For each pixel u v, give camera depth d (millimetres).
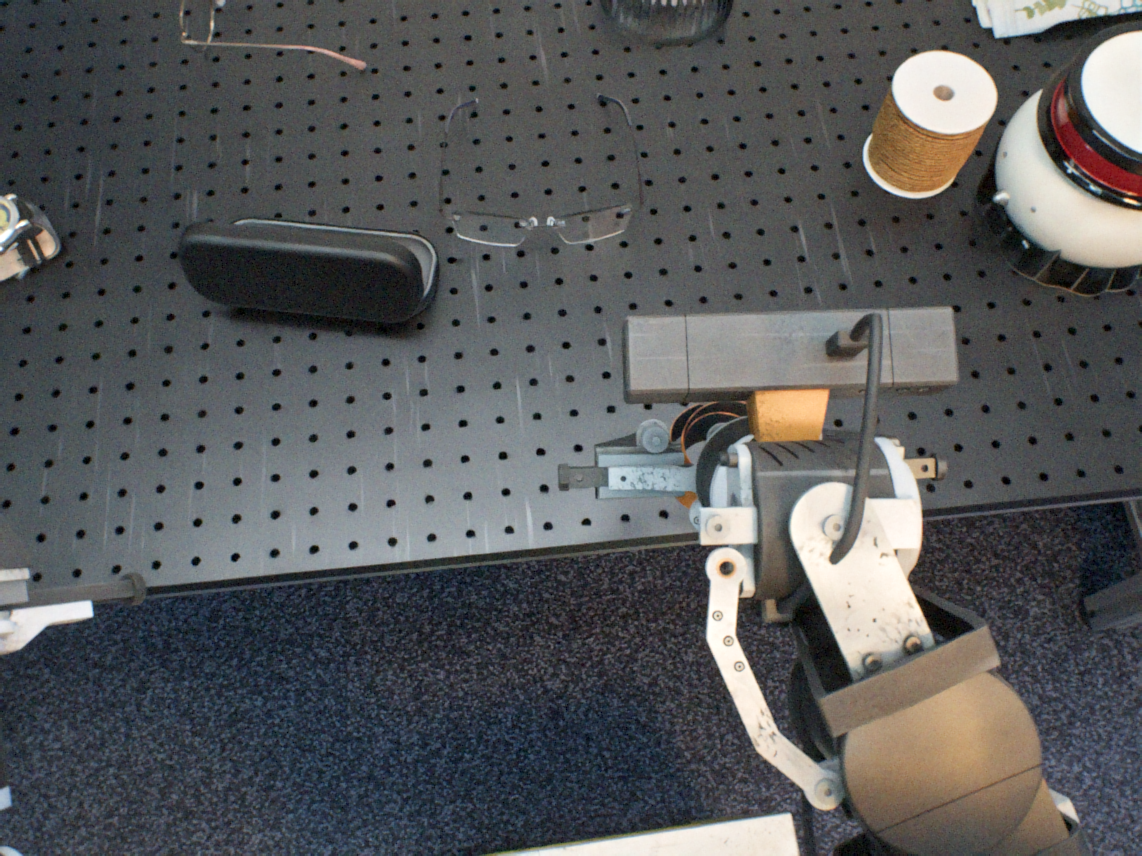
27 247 702
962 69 672
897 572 312
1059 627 1355
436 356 674
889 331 365
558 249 707
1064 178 623
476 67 769
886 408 656
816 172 728
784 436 371
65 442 652
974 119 655
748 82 761
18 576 347
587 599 1376
